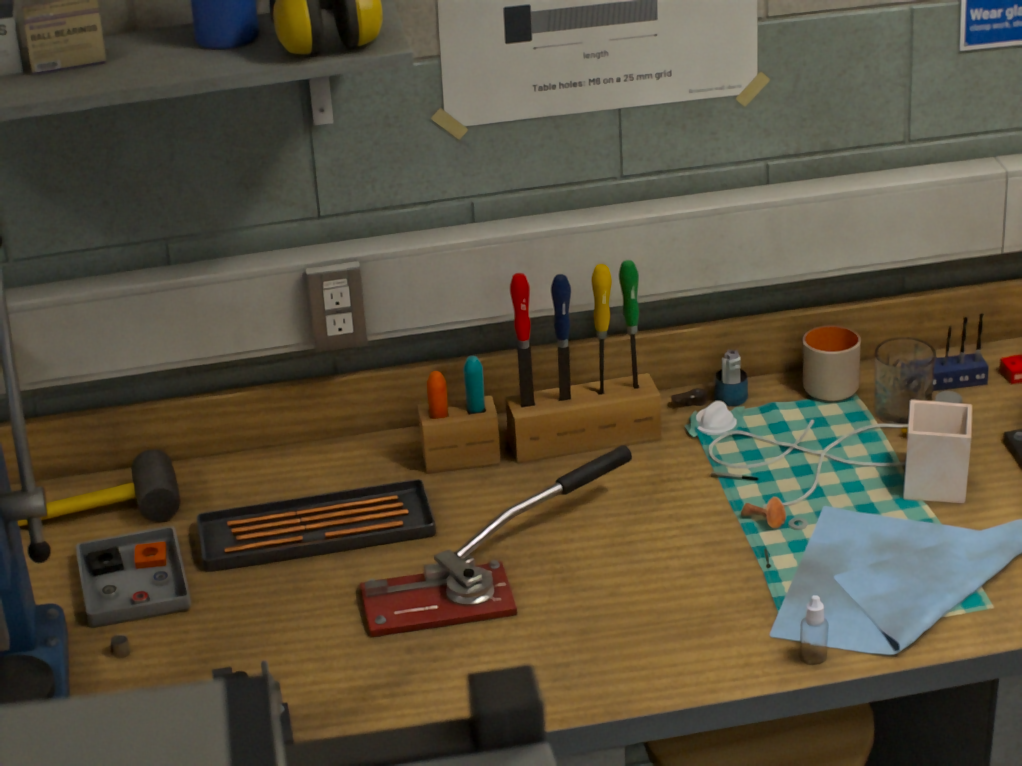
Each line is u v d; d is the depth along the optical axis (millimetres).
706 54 2784
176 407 2883
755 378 3021
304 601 2635
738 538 2695
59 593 2676
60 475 2903
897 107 2875
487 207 2842
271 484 2862
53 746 719
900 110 2878
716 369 3007
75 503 2797
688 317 2984
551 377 2965
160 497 2777
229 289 2779
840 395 2939
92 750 716
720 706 2428
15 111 2437
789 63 2813
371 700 2465
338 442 2941
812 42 2803
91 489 2876
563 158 2826
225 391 2898
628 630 2549
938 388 2962
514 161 2815
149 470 2802
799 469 2817
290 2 2447
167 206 2757
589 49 2751
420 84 2736
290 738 2399
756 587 2606
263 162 2751
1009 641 2483
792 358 3021
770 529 2706
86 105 2450
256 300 2794
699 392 2972
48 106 2441
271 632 2585
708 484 2802
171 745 717
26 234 2740
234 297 2786
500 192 2834
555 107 2784
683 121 2829
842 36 2806
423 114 2758
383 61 2490
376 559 2702
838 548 2659
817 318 2995
